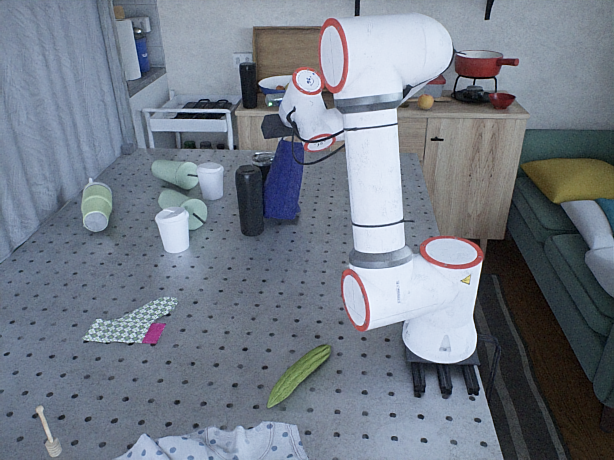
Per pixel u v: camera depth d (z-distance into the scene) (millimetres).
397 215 891
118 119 2096
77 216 1644
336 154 2091
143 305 1233
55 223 1605
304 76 1235
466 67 2351
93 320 1186
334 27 808
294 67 2614
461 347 1007
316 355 1026
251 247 1461
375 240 891
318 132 1195
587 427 1776
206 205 1700
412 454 865
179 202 1531
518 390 1916
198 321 1178
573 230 2150
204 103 2729
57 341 1125
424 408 949
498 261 2699
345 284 970
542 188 2352
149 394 988
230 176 1909
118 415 945
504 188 2442
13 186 1454
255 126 2398
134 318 1187
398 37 811
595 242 1901
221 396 981
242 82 2332
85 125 1829
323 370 1037
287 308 1215
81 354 1088
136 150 2165
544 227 2179
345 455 865
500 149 2352
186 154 2116
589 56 2519
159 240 1503
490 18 2474
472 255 960
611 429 1742
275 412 946
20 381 1023
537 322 2265
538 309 2345
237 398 977
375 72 809
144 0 2560
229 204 1704
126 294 1273
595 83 2577
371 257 895
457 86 2641
